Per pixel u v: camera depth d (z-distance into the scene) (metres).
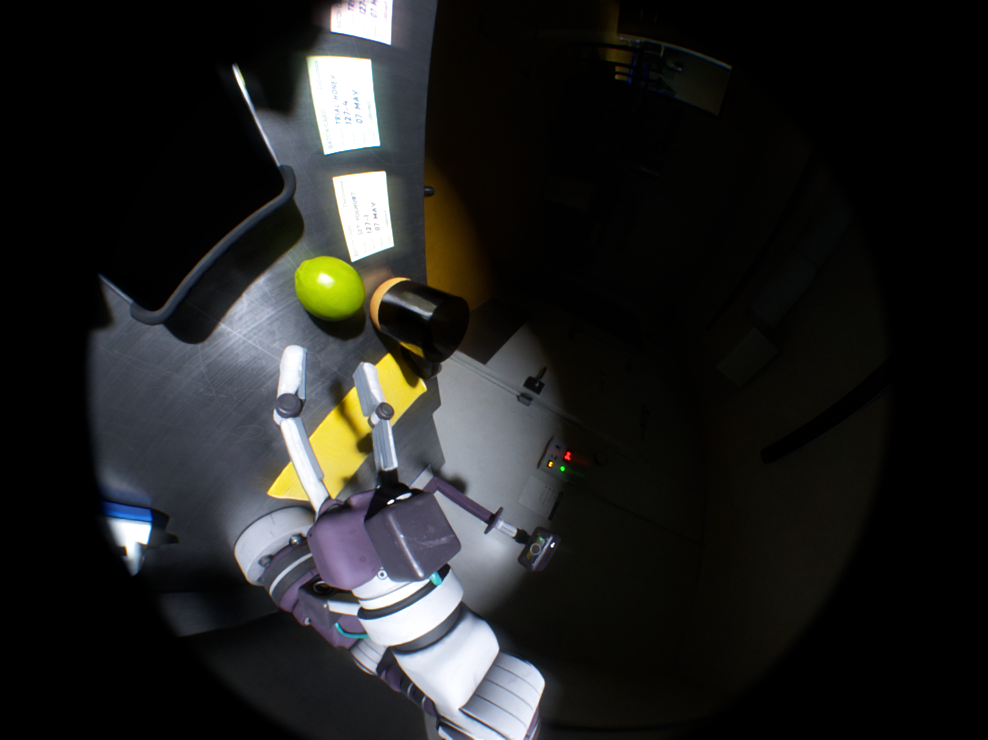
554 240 3.502
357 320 0.216
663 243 2.775
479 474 1.218
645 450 1.442
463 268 1.682
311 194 0.092
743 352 1.027
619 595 0.736
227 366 0.093
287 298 0.126
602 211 3.066
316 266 0.111
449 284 1.644
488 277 2.157
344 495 0.334
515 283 2.955
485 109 0.681
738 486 0.848
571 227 3.244
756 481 0.700
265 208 0.057
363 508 0.059
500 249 2.028
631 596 0.719
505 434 1.422
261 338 0.118
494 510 1.084
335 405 0.241
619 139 1.085
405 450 0.582
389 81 0.055
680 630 0.462
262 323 0.113
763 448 0.750
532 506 1.116
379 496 0.069
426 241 1.157
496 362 1.715
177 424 0.052
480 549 0.928
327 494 0.059
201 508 0.069
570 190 1.870
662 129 1.265
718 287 1.937
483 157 1.006
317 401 0.209
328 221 0.121
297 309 0.141
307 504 0.239
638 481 1.260
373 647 0.112
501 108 0.737
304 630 0.145
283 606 0.096
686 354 2.507
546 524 1.051
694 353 2.285
